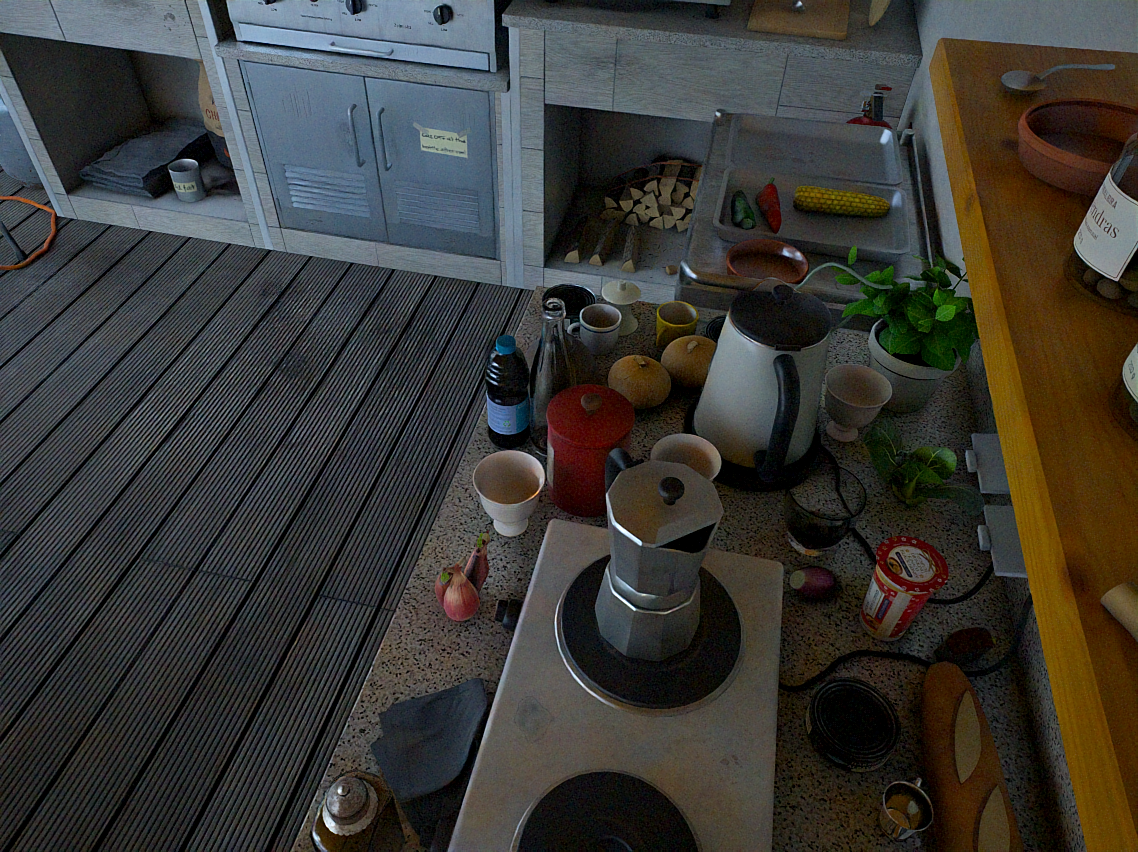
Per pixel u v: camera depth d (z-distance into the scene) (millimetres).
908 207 1730
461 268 2915
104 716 1797
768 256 1582
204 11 2491
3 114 3086
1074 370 520
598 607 834
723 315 1291
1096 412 493
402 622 934
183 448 2348
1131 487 452
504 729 771
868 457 1128
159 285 2886
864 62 2153
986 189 676
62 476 2267
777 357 959
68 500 2209
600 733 770
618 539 719
